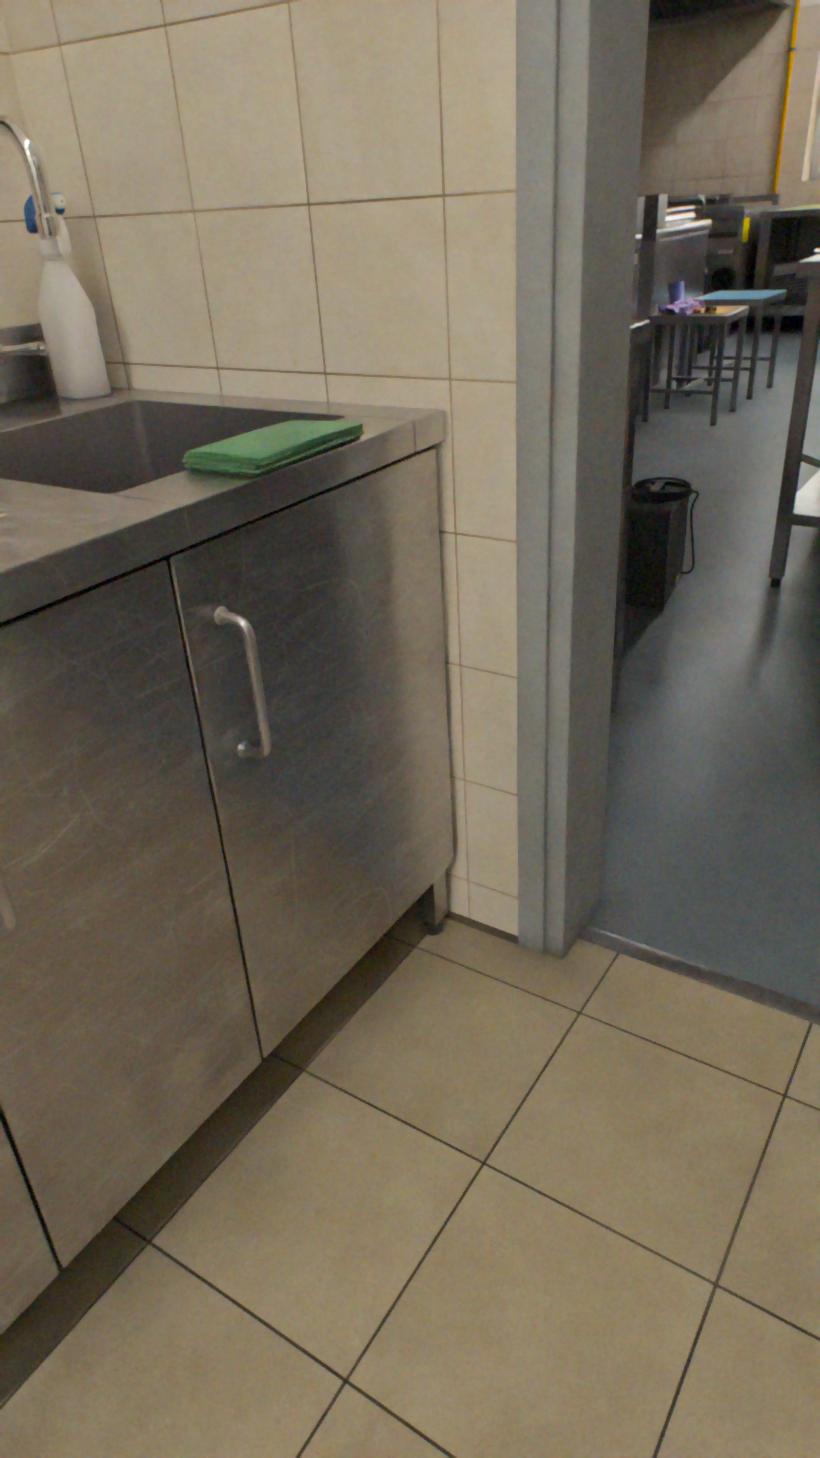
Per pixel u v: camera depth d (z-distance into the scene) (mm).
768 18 7485
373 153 1155
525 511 1240
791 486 2793
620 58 1042
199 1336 1088
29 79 1388
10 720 802
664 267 4987
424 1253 1157
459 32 1045
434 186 1132
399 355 1255
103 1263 1169
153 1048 1050
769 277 7734
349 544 1143
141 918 987
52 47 1344
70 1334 1099
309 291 1287
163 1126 1096
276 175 1239
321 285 1273
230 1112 1350
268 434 1062
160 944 1021
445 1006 1502
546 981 1537
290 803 1161
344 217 1212
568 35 986
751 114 7802
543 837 1473
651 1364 1036
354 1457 977
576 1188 1218
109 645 871
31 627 798
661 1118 1302
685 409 5335
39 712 824
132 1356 1074
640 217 4518
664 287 5048
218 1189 1246
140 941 994
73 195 1437
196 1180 1260
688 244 5193
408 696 1339
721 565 3152
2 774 807
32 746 826
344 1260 1154
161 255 1396
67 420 1348
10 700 797
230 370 1421
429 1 1048
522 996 1511
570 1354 1049
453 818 1578
